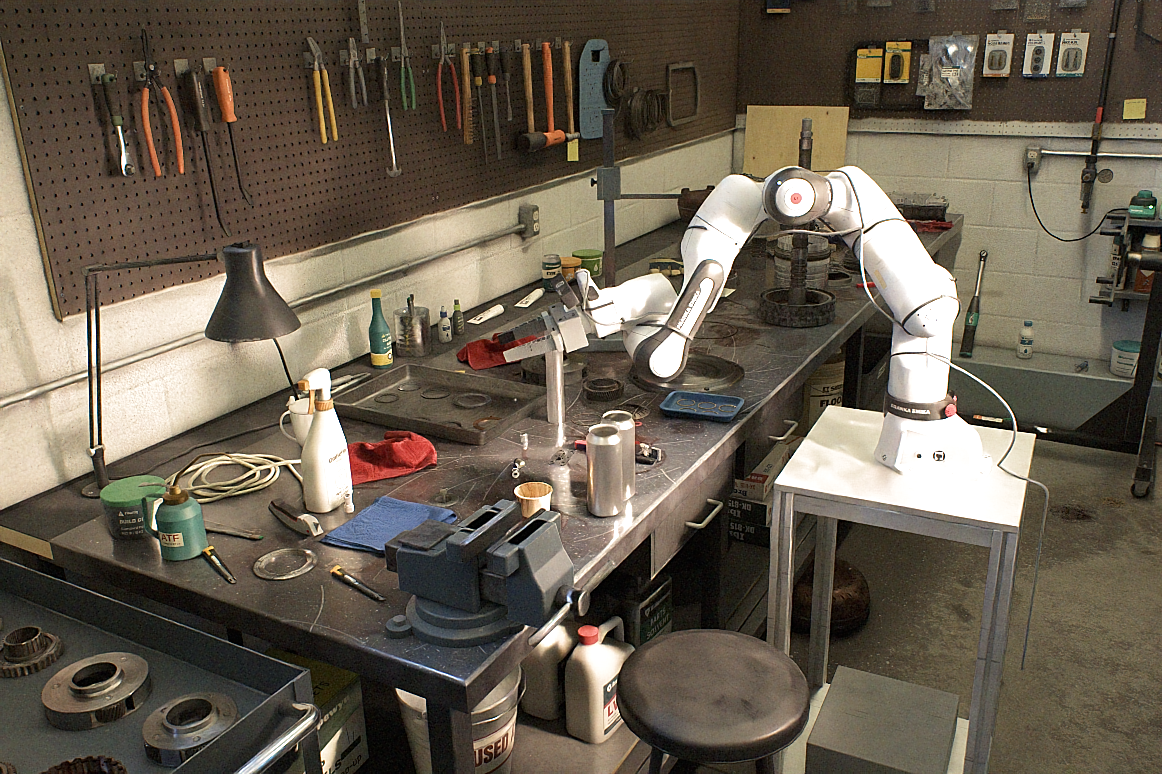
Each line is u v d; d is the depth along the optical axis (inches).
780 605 81.27
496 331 120.15
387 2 106.14
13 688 61.71
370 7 104.06
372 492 80.15
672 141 172.09
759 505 121.87
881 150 184.80
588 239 153.30
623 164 159.50
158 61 83.63
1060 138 170.21
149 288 86.10
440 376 102.89
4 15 72.46
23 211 76.56
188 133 87.17
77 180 79.02
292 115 97.06
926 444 78.35
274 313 65.67
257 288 65.33
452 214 122.69
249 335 64.60
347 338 109.71
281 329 65.66
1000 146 175.01
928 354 76.72
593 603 112.74
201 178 89.02
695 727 65.80
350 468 83.57
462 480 81.81
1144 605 124.33
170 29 84.17
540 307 129.98
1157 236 161.75
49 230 77.65
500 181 129.13
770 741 65.39
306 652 63.29
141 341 87.15
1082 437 160.76
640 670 71.44
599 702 89.45
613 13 147.87
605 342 111.37
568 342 76.86
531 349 76.32
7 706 60.11
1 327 76.45
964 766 78.68
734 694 68.67
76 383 82.50
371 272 111.48
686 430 90.46
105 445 85.66
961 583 129.75
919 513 73.60
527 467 83.86
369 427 92.89
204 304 92.35
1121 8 159.85
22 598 71.15
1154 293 149.35
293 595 66.13
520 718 94.71
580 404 97.08
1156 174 165.23
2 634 67.17
